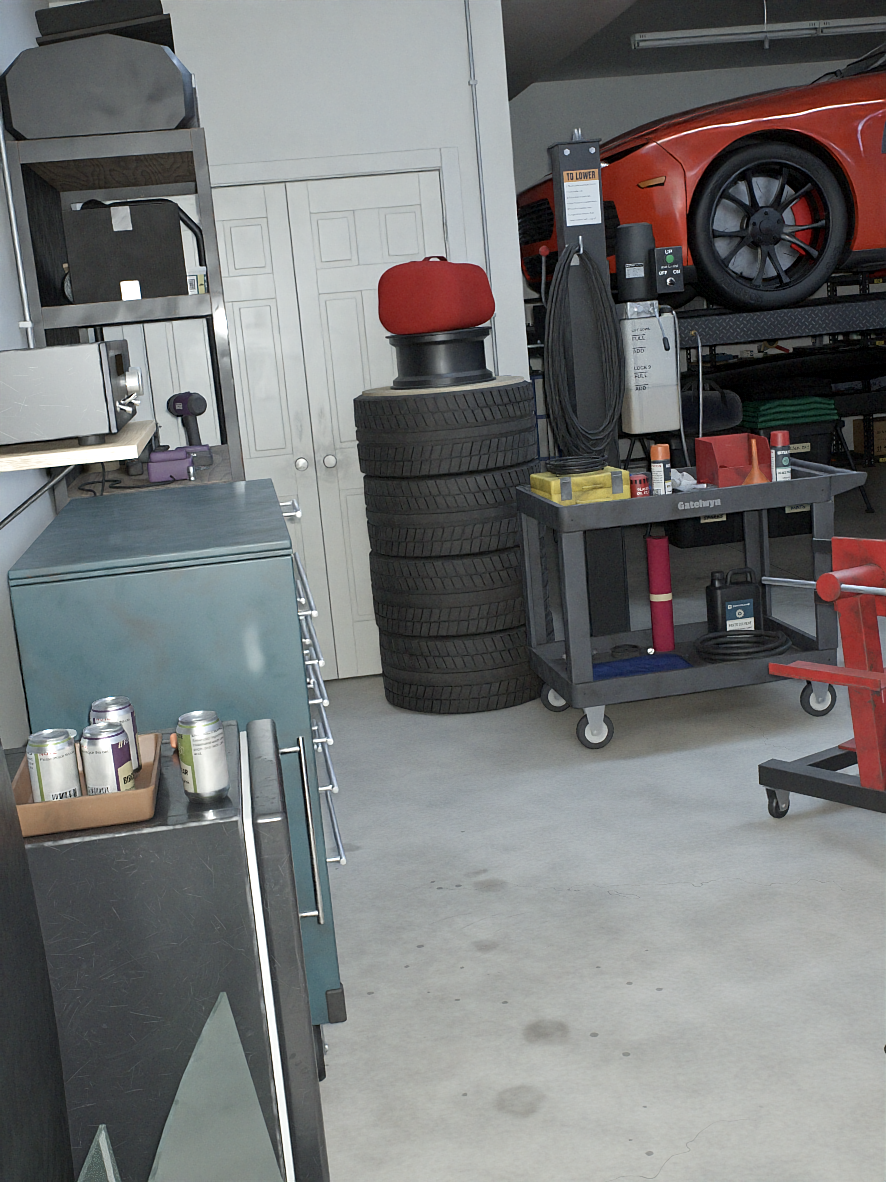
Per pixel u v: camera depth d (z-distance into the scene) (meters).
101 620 2.541
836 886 3.539
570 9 6.324
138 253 3.729
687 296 7.536
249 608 2.577
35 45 4.688
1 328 3.253
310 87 5.514
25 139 3.544
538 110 10.647
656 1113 2.639
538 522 5.353
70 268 3.704
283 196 5.574
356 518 5.847
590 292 5.494
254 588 2.571
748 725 4.876
